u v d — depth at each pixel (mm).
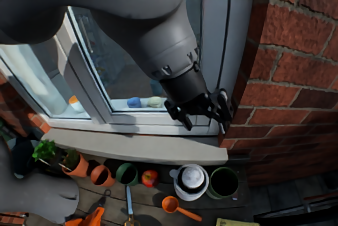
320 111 227
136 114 415
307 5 87
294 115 257
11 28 65
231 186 355
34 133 565
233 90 289
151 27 109
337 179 741
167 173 490
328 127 270
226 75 260
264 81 205
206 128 417
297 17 105
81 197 413
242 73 233
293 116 261
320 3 76
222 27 187
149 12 82
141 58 145
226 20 177
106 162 543
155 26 109
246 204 351
